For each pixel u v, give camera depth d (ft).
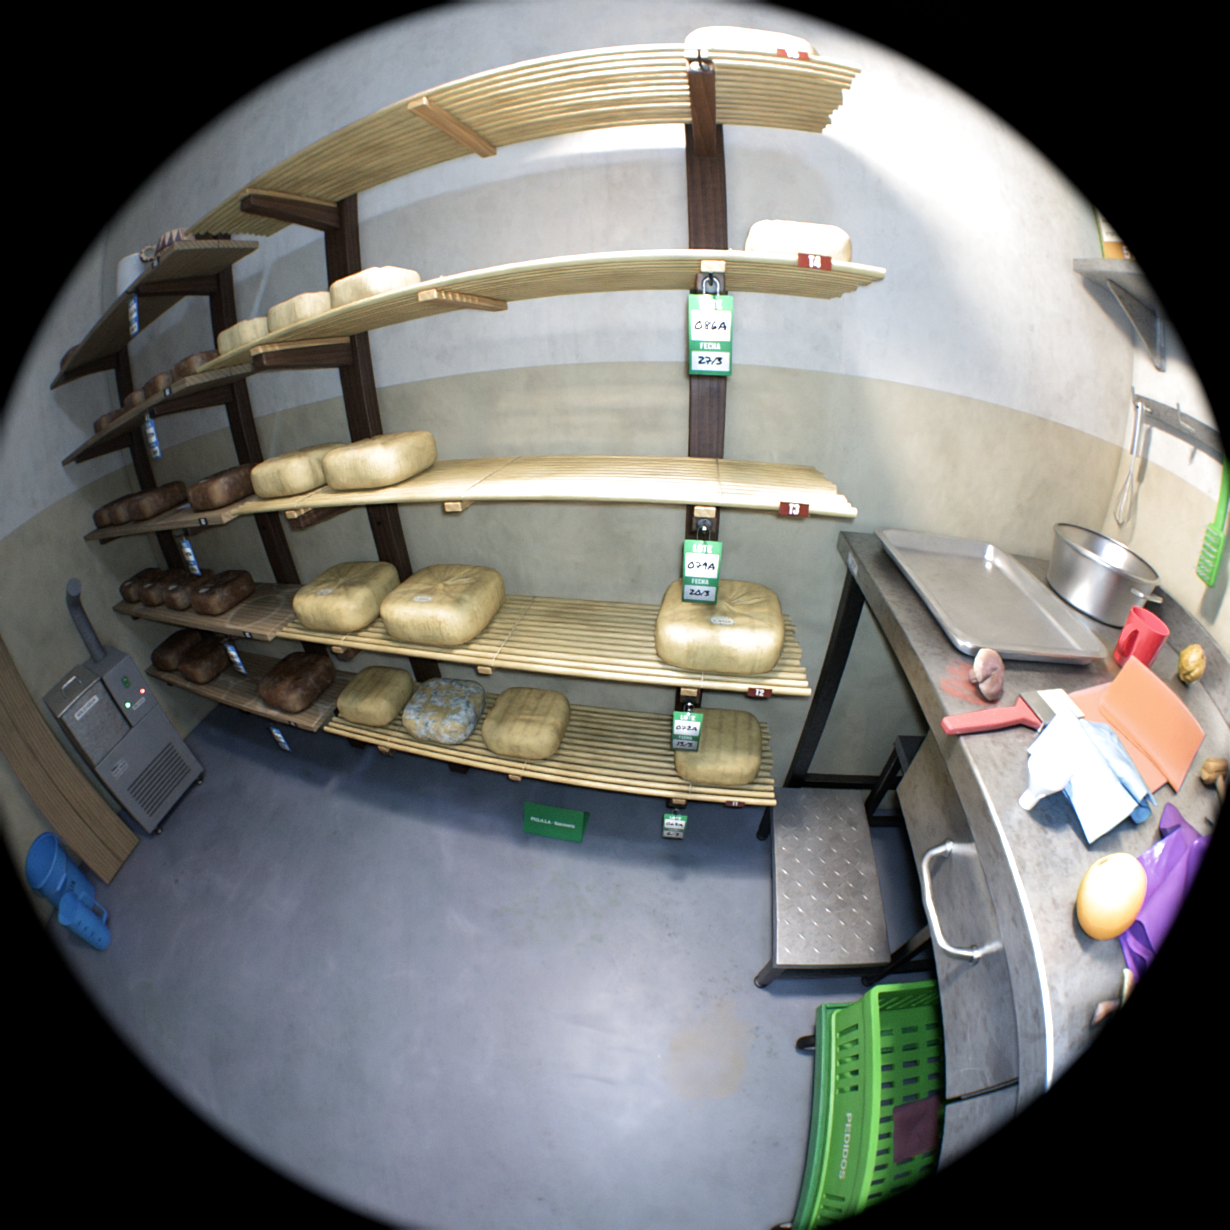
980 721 1.181
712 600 2.093
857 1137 1.141
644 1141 1.820
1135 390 1.491
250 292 2.437
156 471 3.618
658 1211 1.293
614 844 4.042
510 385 2.662
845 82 0.813
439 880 3.683
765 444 2.564
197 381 2.042
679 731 2.584
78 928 1.795
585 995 2.829
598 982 2.920
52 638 2.866
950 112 0.993
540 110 1.329
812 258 1.257
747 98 1.151
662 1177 1.555
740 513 2.836
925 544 2.426
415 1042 2.399
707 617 2.438
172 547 4.106
